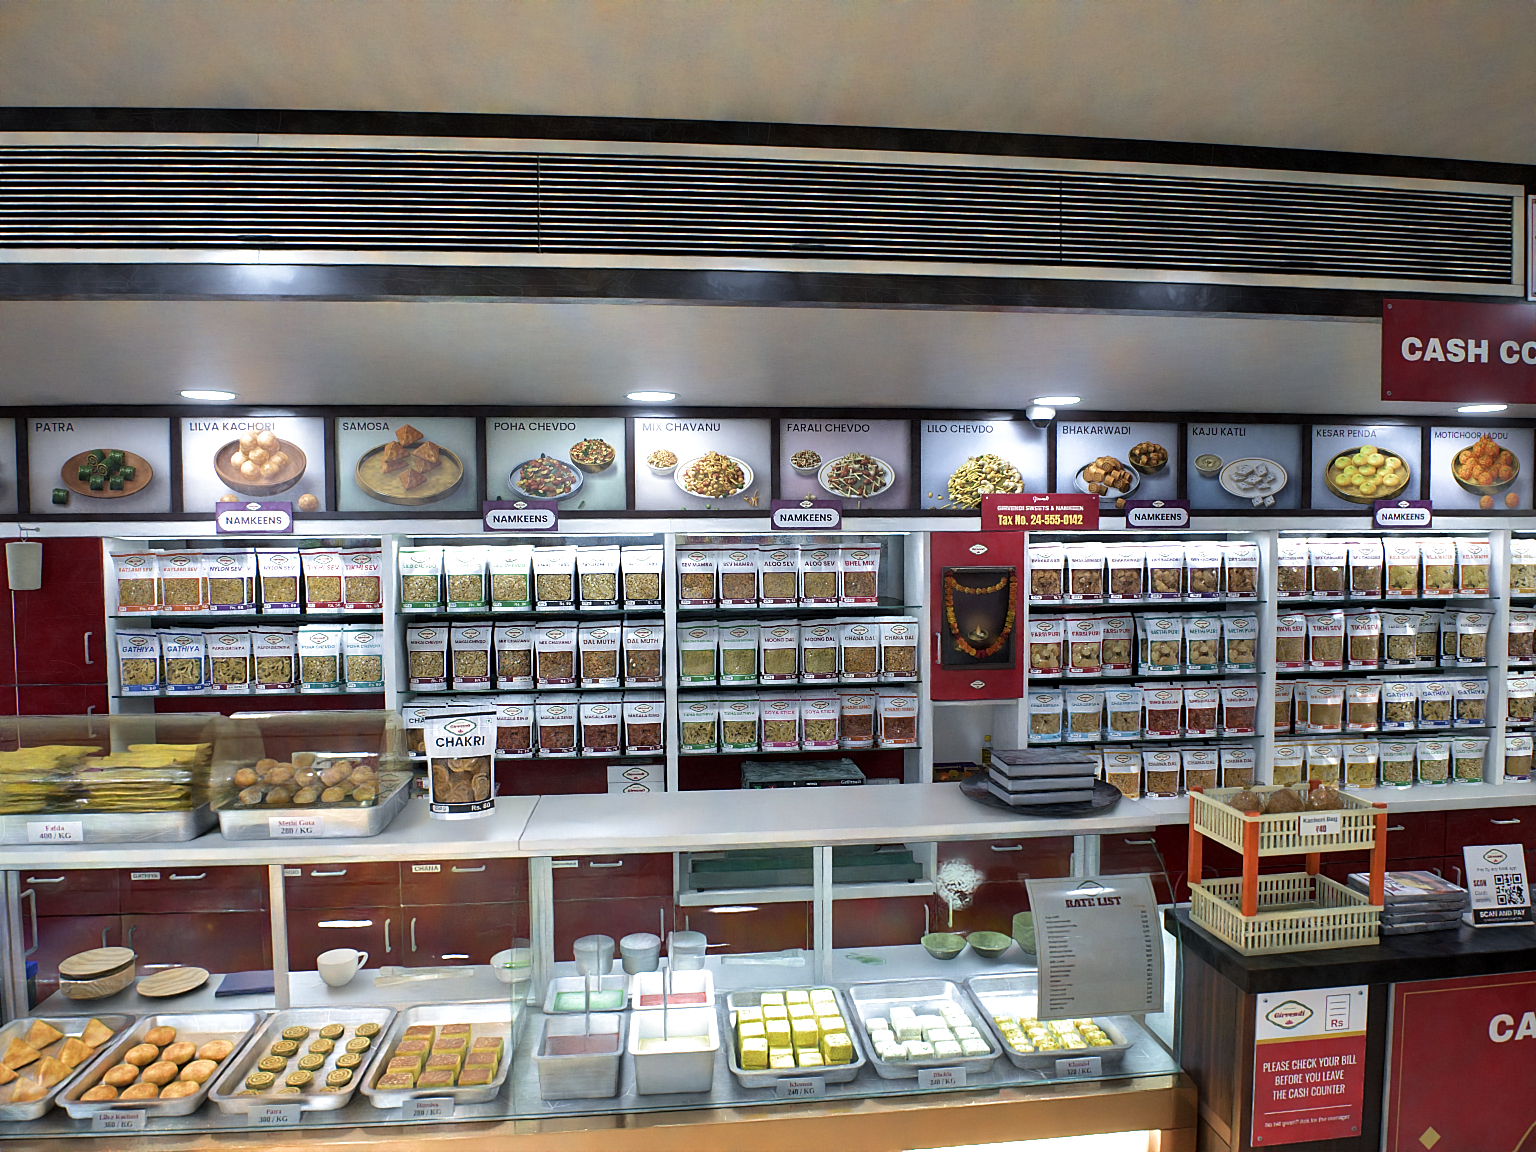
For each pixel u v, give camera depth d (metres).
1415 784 3.855
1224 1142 1.764
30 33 1.441
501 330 2.141
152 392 2.955
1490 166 1.988
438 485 3.351
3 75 1.570
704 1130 1.738
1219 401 3.332
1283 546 3.737
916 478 3.510
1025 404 3.410
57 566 3.205
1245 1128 1.719
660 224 1.828
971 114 1.795
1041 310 1.926
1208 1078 1.821
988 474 3.552
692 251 1.825
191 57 1.536
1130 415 3.582
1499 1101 1.768
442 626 3.500
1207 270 1.996
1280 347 2.362
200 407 3.242
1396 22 1.444
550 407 3.364
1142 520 3.600
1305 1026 1.717
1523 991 1.762
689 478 3.440
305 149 1.922
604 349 2.371
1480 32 1.466
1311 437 3.663
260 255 1.737
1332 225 1.959
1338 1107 1.732
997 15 1.445
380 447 3.325
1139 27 1.476
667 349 2.378
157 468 3.251
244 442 3.277
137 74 1.586
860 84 1.674
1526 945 1.746
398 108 1.746
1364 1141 1.746
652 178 1.816
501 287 1.792
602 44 1.528
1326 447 3.687
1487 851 1.865
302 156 1.749
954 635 3.507
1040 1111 1.803
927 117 1.809
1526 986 1.763
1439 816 3.652
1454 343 1.990
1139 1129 1.826
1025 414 3.540
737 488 3.459
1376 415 3.686
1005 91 1.699
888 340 2.284
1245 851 1.728
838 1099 1.813
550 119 1.787
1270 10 1.420
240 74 1.599
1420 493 3.736
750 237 1.833
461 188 1.780
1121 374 2.771
